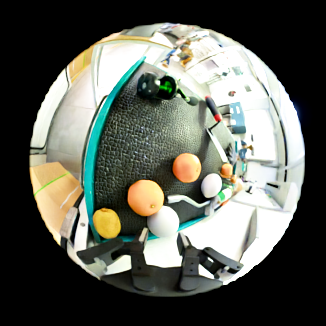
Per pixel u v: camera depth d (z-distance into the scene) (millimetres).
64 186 369
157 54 1026
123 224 132
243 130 1577
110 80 724
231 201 507
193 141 228
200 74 1530
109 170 122
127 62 757
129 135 138
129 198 113
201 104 252
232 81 1464
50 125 274
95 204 104
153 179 169
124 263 63
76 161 648
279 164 719
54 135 382
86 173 88
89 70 416
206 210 247
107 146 118
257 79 638
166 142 181
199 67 1391
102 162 115
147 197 110
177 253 118
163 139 176
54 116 300
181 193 215
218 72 1478
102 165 115
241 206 390
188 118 215
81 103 571
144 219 159
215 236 171
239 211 324
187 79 1597
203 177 267
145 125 152
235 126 1585
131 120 137
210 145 283
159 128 169
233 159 420
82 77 401
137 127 144
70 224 50
